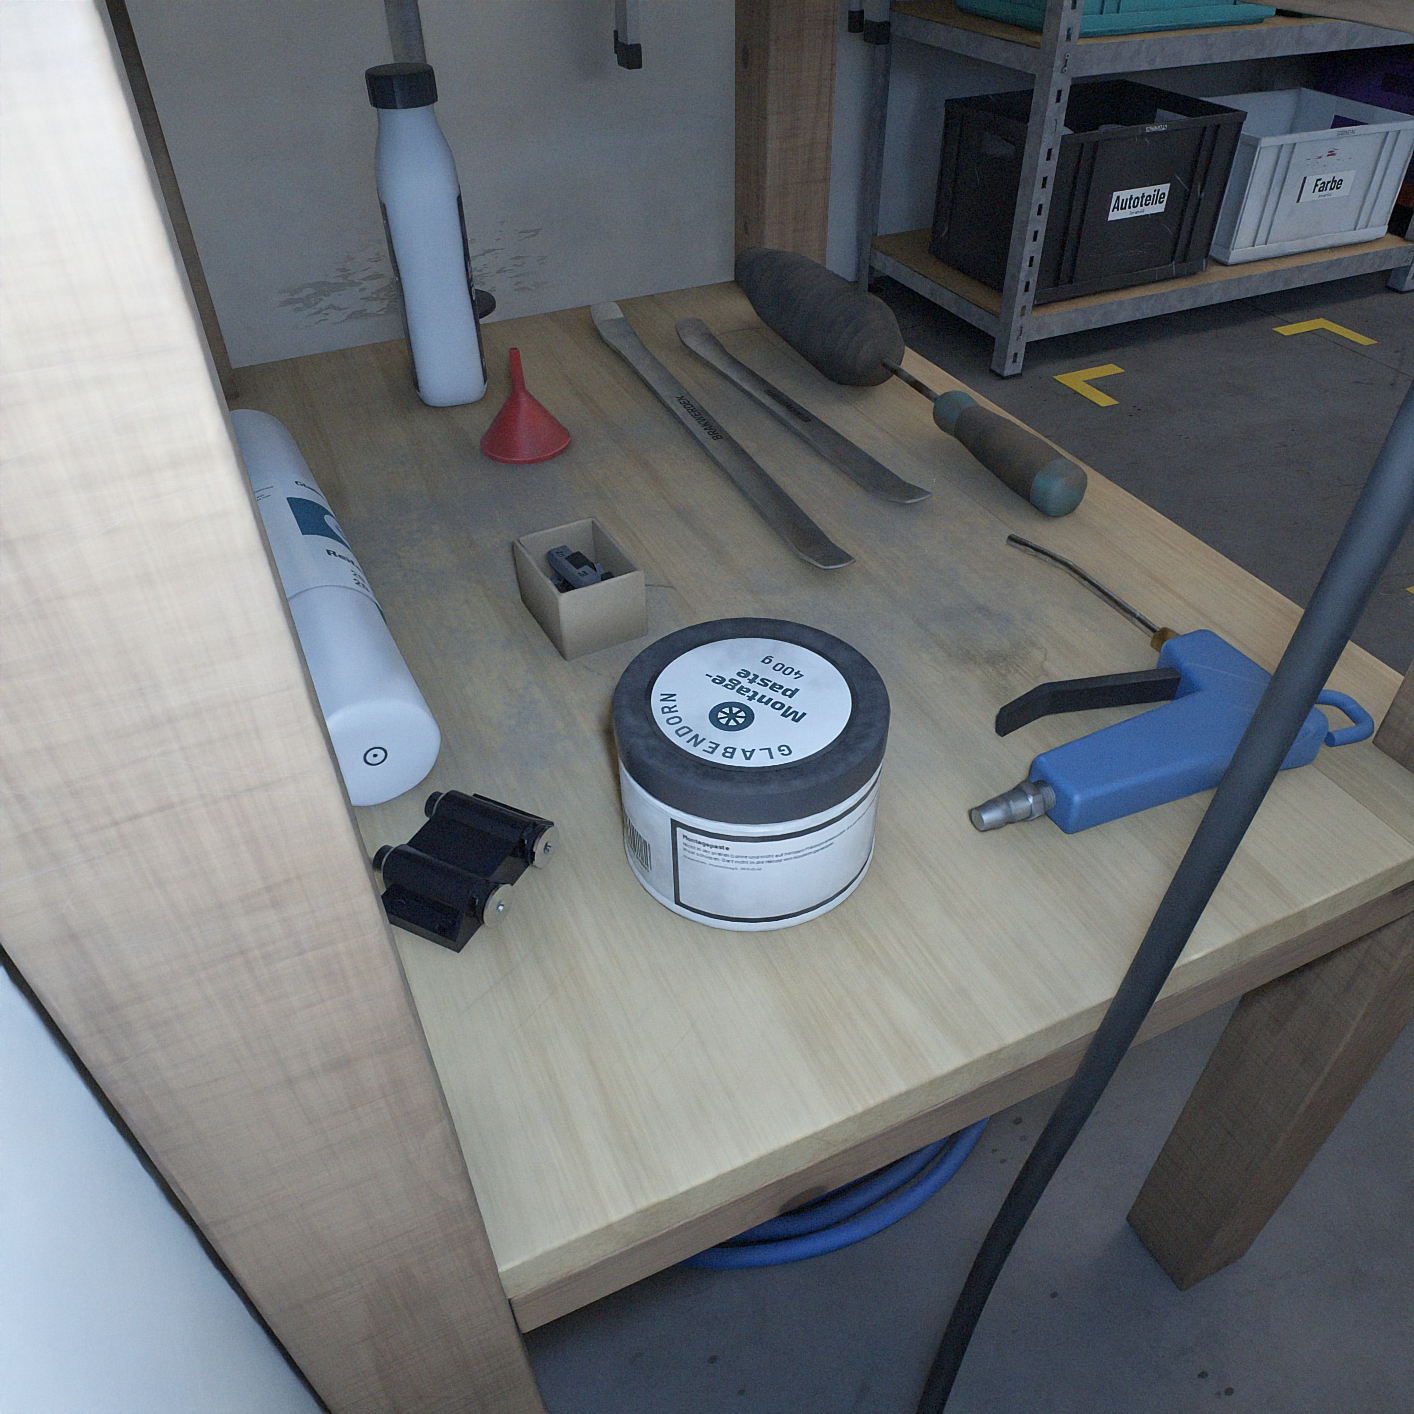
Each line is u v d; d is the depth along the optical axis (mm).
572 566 533
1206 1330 717
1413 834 436
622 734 380
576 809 453
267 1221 247
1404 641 1288
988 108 1906
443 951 398
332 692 430
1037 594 567
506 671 524
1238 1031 609
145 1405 193
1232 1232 687
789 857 379
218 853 181
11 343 125
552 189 1882
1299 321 2054
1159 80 2256
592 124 1846
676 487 658
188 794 172
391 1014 223
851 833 390
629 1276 350
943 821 445
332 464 686
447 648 538
